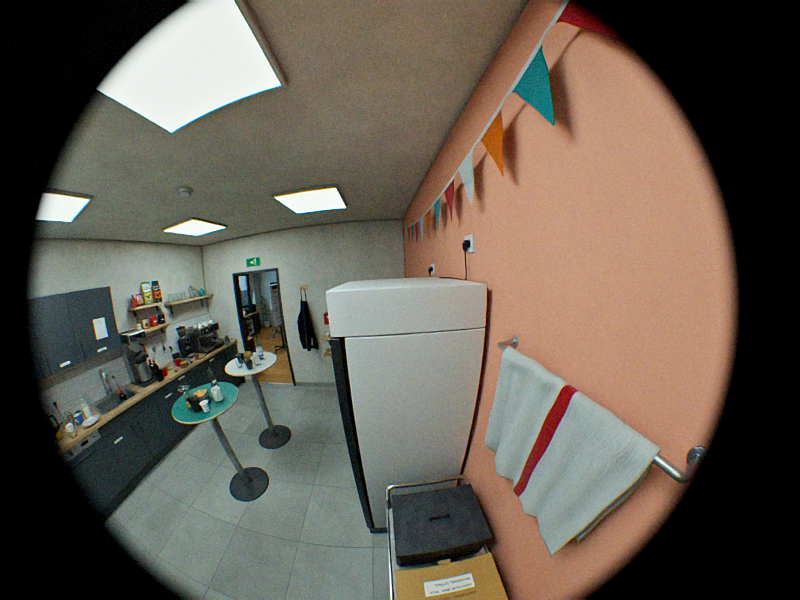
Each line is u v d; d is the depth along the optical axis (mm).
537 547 246
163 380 1547
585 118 189
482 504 623
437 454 832
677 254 103
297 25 230
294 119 677
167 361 2004
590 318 292
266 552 722
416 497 639
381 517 947
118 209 731
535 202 420
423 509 577
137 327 1511
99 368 906
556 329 395
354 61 408
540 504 259
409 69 451
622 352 211
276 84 429
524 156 411
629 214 176
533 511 267
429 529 484
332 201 1882
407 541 444
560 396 289
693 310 83
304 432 2215
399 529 497
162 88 218
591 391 272
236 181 1128
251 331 6257
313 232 2921
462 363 744
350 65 424
